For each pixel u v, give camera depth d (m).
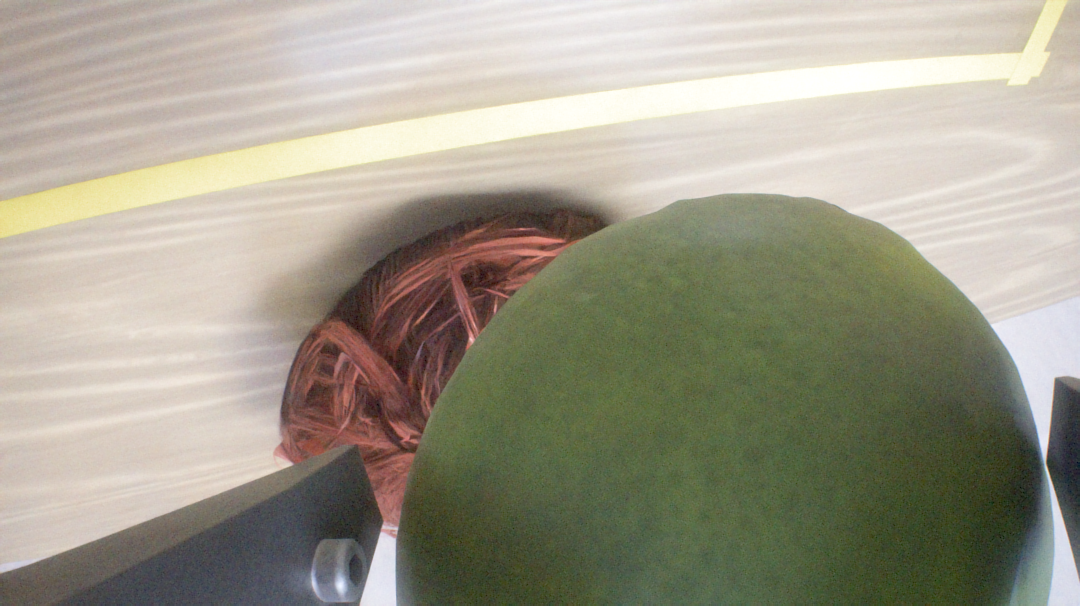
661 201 0.304
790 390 0.071
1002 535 0.071
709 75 0.264
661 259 0.085
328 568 0.082
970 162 0.347
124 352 0.275
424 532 0.084
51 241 0.230
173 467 0.334
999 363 0.082
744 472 0.068
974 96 0.313
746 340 0.075
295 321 0.291
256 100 0.220
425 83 0.234
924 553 0.067
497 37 0.230
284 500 0.080
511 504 0.076
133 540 0.068
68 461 0.309
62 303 0.249
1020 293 0.470
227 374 0.301
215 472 0.346
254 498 0.078
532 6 0.225
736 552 0.066
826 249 0.083
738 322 0.076
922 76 0.294
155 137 0.217
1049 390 0.464
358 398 0.253
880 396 0.071
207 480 0.348
